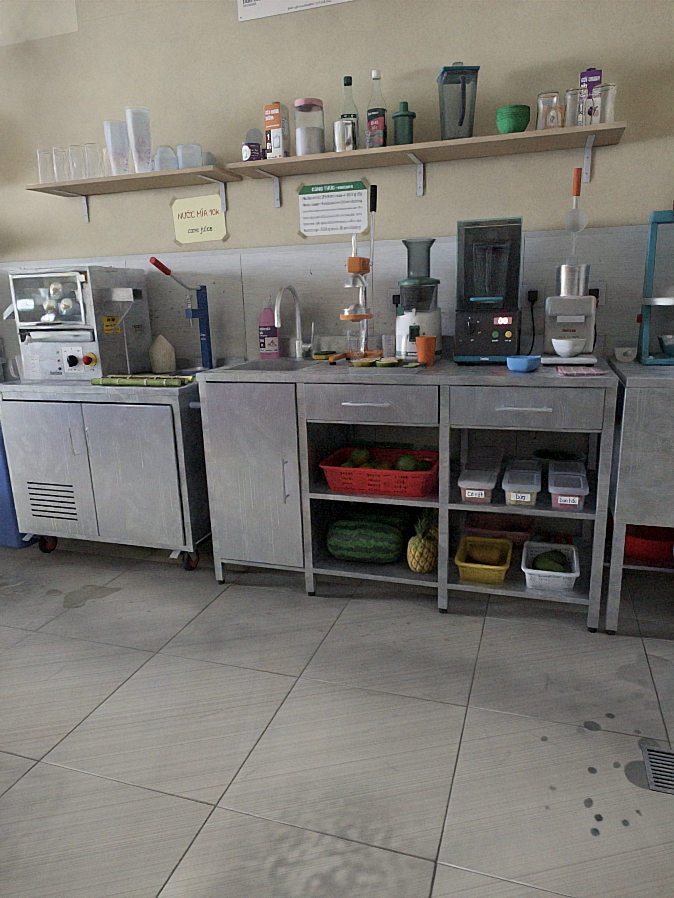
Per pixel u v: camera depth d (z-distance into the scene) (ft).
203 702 5.771
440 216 8.032
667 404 5.913
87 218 9.643
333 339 8.800
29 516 8.890
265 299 9.023
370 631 6.907
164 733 5.372
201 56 8.494
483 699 5.695
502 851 4.140
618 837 4.219
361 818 4.436
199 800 4.639
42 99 9.404
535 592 6.859
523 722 5.374
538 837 4.238
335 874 4.012
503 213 7.791
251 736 5.303
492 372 6.649
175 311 9.530
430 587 7.901
